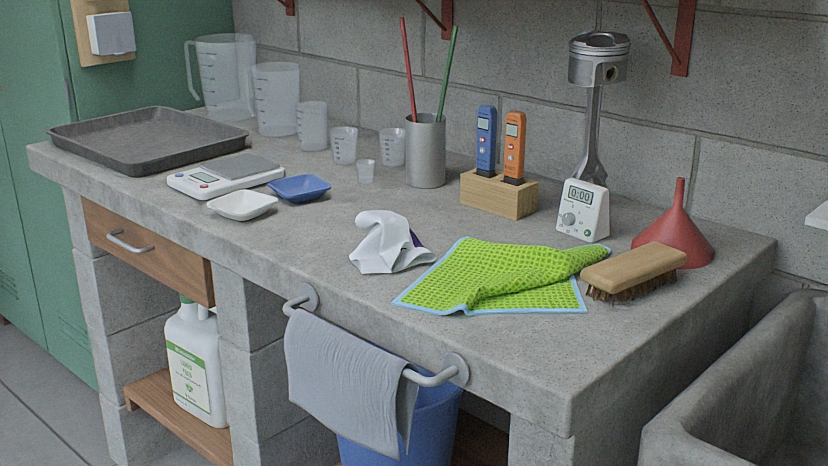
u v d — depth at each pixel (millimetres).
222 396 1779
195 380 1792
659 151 1393
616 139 1444
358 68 1853
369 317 1096
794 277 1293
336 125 1905
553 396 905
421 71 1721
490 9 1551
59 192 2044
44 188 2106
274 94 2099
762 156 1273
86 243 1831
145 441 2075
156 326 2009
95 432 2224
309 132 1852
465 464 1702
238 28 2125
